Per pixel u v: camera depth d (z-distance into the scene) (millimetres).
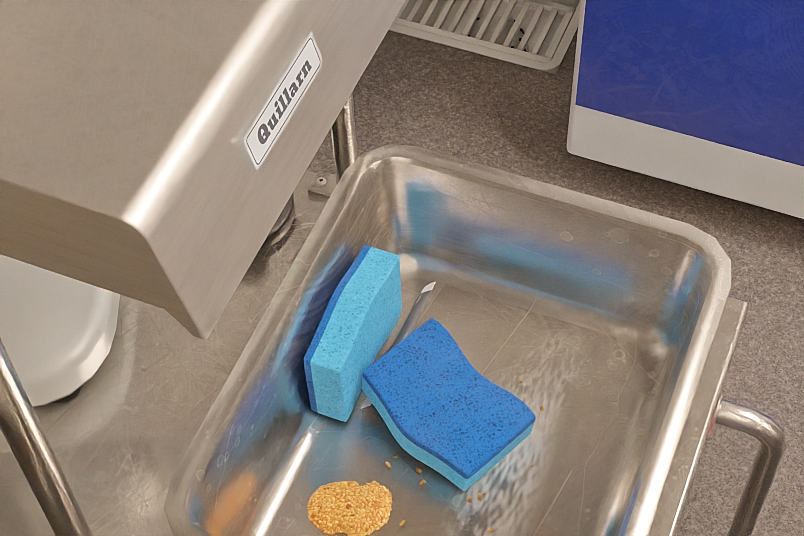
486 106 2193
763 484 1054
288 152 542
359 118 2186
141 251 476
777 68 1728
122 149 483
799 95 1747
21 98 499
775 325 1930
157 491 908
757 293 1963
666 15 1732
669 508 889
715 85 1789
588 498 895
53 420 942
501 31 2303
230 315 990
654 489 787
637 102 1867
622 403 936
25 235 500
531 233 944
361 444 923
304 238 1029
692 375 831
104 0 528
